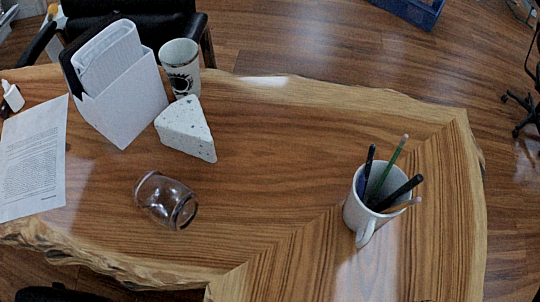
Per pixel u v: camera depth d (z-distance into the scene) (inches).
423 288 17.26
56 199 19.37
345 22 79.34
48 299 25.36
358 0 86.13
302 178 21.18
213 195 20.30
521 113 66.88
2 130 22.28
